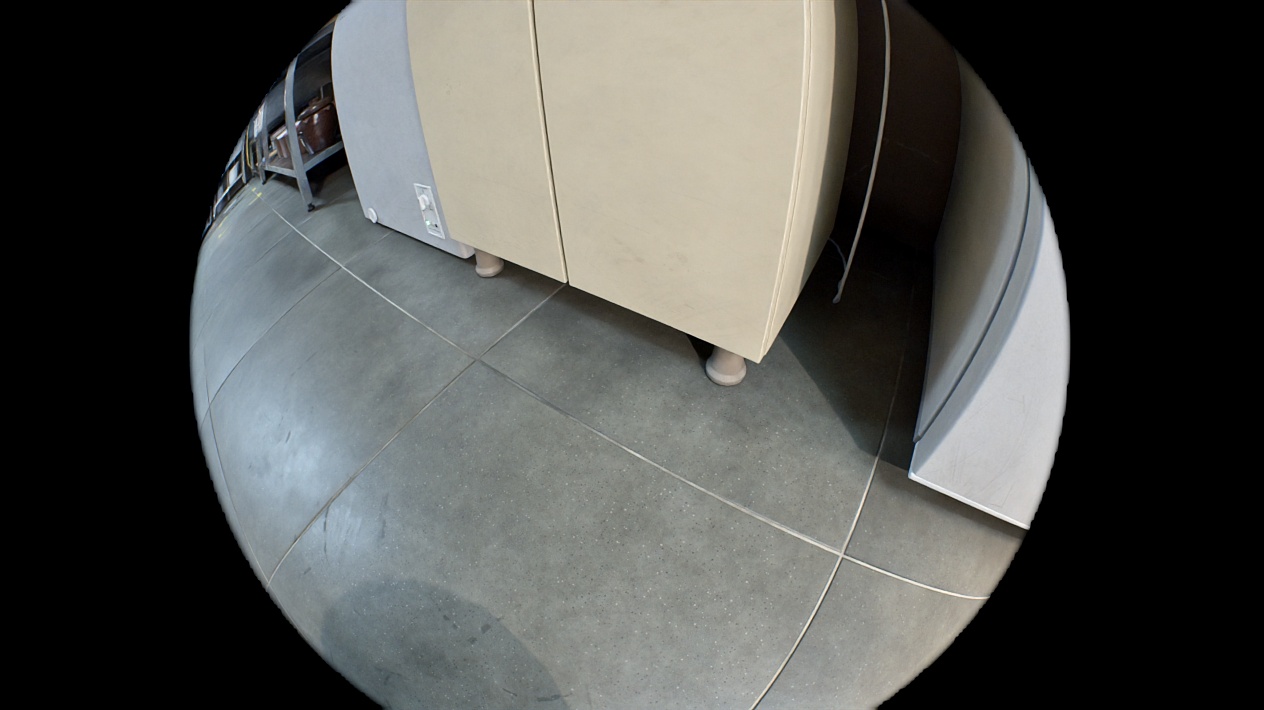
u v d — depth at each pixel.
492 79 0.475
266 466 0.517
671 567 0.443
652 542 0.467
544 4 0.360
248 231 1.358
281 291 0.897
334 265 0.948
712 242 0.460
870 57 0.656
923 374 0.612
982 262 0.380
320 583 0.390
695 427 0.578
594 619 0.401
